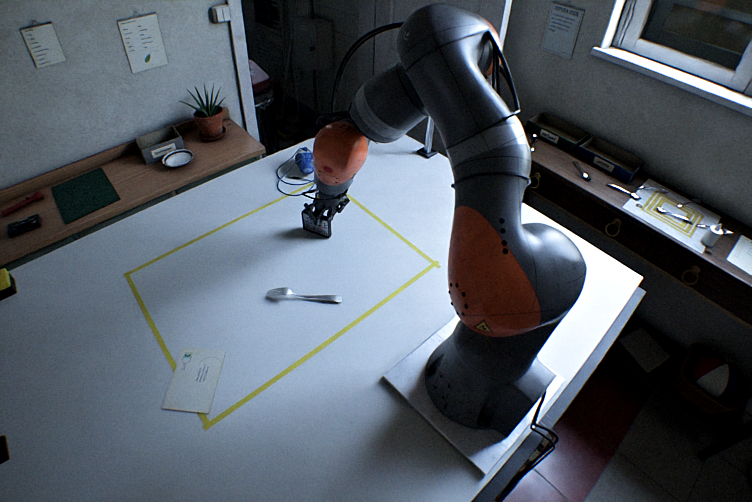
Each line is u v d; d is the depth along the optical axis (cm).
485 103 60.5
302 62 291.7
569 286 57.7
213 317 100.8
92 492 67.4
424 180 148.6
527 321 57.4
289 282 110.9
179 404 82.6
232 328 98.8
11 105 121.9
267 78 246.4
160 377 87.2
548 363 93.9
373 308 105.5
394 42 208.3
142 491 68.7
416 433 81.0
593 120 162.2
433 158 160.1
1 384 81.7
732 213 132.6
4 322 94.4
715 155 129.8
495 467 75.6
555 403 86.3
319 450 77.6
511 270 56.3
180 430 78.4
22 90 122.0
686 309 161.5
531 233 60.3
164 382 86.3
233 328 98.8
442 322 102.8
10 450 71.2
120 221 126.7
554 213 199.3
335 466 75.3
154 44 144.9
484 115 60.5
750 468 142.5
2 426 74.6
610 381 176.3
